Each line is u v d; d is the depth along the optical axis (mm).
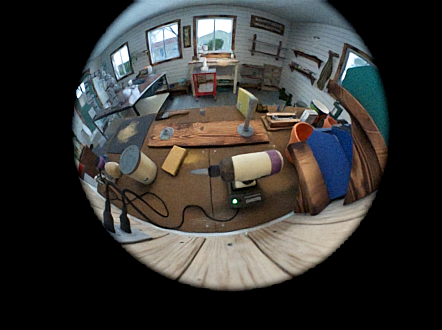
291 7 585
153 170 280
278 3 618
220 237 130
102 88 1085
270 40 1828
